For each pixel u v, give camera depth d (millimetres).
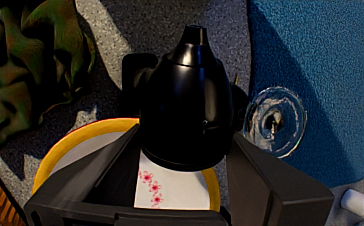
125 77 271
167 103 107
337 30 367
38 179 218
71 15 208
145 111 116
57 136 264
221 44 308
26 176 256
